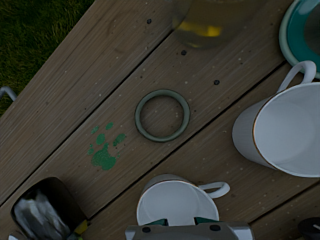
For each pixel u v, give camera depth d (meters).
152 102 0.265
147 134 0.255
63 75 0.309
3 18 1.287
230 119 0.235
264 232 0.227
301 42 0.205
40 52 1.184
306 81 0.170
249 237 0.117
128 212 0.281
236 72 0.231
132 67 0.272
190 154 0.251
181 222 0.254
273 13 0.218
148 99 0.254
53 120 0.318
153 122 0.265
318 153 0.192
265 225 0.227
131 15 0.270
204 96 0.244
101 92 0.289
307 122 0.208
